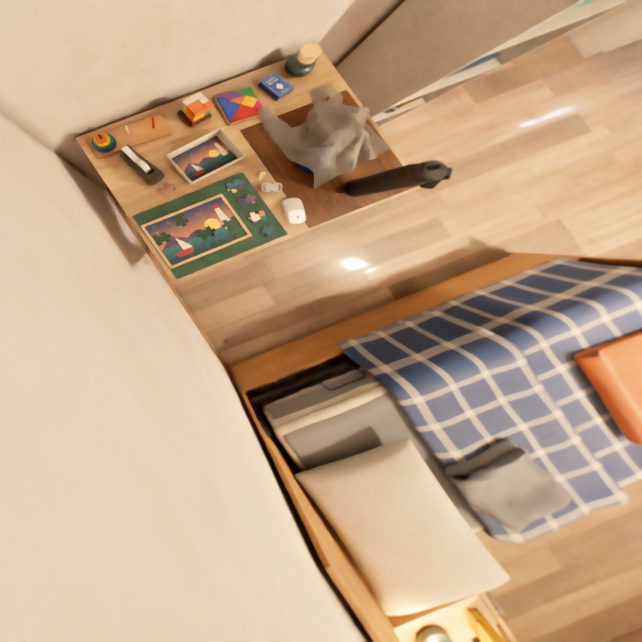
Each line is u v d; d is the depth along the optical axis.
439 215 1.445
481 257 1.433
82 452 0.181
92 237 0.565
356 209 0.703
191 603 0.186
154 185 0.708
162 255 0.689
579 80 1.483
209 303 1.421
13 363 0.174
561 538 1.359
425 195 1.450
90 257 0.466
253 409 1.078
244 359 1.406
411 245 1.437
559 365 0.942
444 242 1.437
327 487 0.852
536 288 1.106
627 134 1.467
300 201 0.687
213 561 0.240
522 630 1.336
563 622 1.338
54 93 0.531
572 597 1.344
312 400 1.020
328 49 0.800
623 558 1.354
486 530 0.944
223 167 0.687
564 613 1.340
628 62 1.488
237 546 0.299
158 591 0.167
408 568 0.785
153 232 0.690
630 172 1.456
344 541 0.839
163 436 0.301
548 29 0.621
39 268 0.282
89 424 0.204
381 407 0.947
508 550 1.356
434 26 0.645
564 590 1.346
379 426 0.948
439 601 0.786
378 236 1.439
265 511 0.476
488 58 0.814
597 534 1.360
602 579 1.348
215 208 0.693
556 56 1.490
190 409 0.448
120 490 0.191
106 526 0.162
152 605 0.157
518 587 1.347
